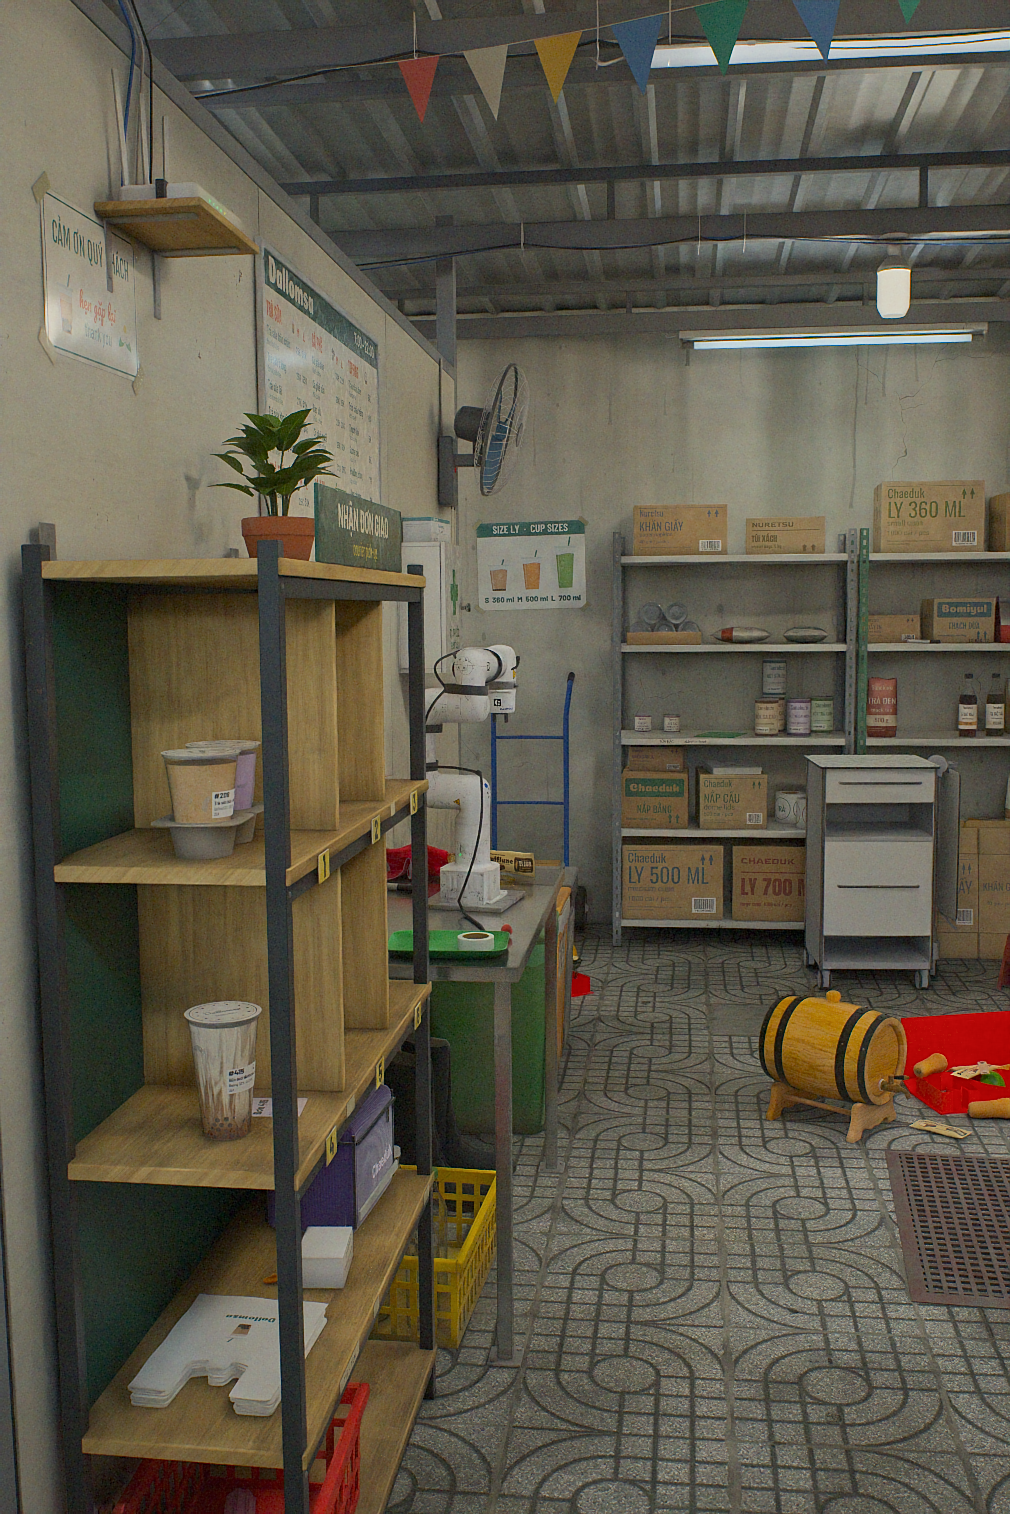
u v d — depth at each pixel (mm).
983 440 6116
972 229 4234
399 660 3854
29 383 1676
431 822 4368
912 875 5292
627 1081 4350
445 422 4587
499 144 4213
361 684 2179
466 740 6546
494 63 2611
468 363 6367
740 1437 2457
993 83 3748
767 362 6199
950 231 4243
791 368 6189
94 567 1607
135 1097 1923
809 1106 4112
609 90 3792
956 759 6271
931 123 4042
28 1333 1680
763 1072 4421
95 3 1845
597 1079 4371
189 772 1670
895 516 5814
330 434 3061
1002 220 4220
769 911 6030
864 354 6143
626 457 6320
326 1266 2111
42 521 1714
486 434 4257
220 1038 1735
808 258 5483
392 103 3883
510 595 6448
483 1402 2577
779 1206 3421
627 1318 2883
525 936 2867
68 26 1769
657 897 6082
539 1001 3849
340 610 2172
